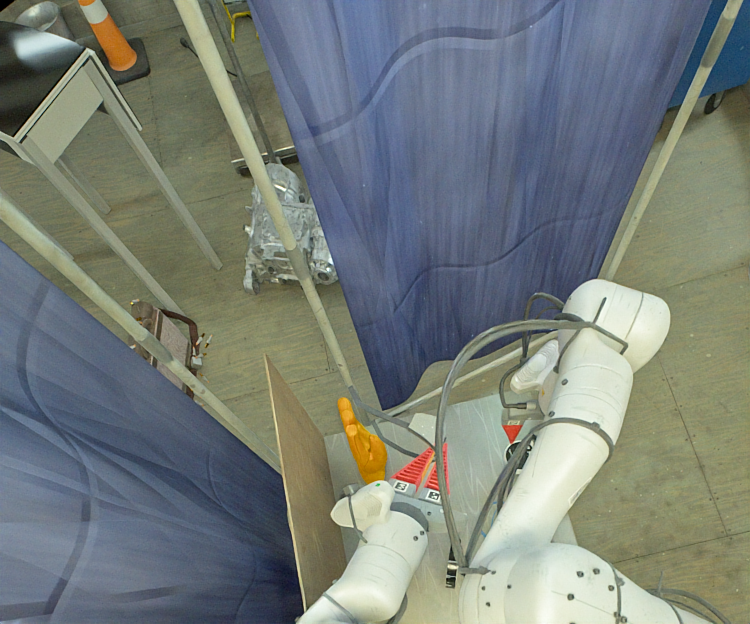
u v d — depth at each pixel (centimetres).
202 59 55.8
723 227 196.3
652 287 193.2
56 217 226.4
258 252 189.2
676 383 183.3
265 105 220.5
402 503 48.0
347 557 88.3
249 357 202.0
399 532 44.1
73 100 141.9
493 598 28.9
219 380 200.7
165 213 222.3
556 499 35.4
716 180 201.3
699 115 208.8
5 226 227.4
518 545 34.7
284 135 216.1
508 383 189.2
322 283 199.0
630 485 176.1
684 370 184.2
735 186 199.8
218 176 224.5
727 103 208.8
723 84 192.8
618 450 179.4
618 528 172.9
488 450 90.6
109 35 228.3
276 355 201.1
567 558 26.9
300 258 83.9
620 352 39.8
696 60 181.5
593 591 27.0
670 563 168.7
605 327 39.2
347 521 46.4
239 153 216.0
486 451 90.6
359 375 195.6
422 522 48.1
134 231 221.5
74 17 239.7
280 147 214.9
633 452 178.7
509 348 192.6
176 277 214.2
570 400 35.3
